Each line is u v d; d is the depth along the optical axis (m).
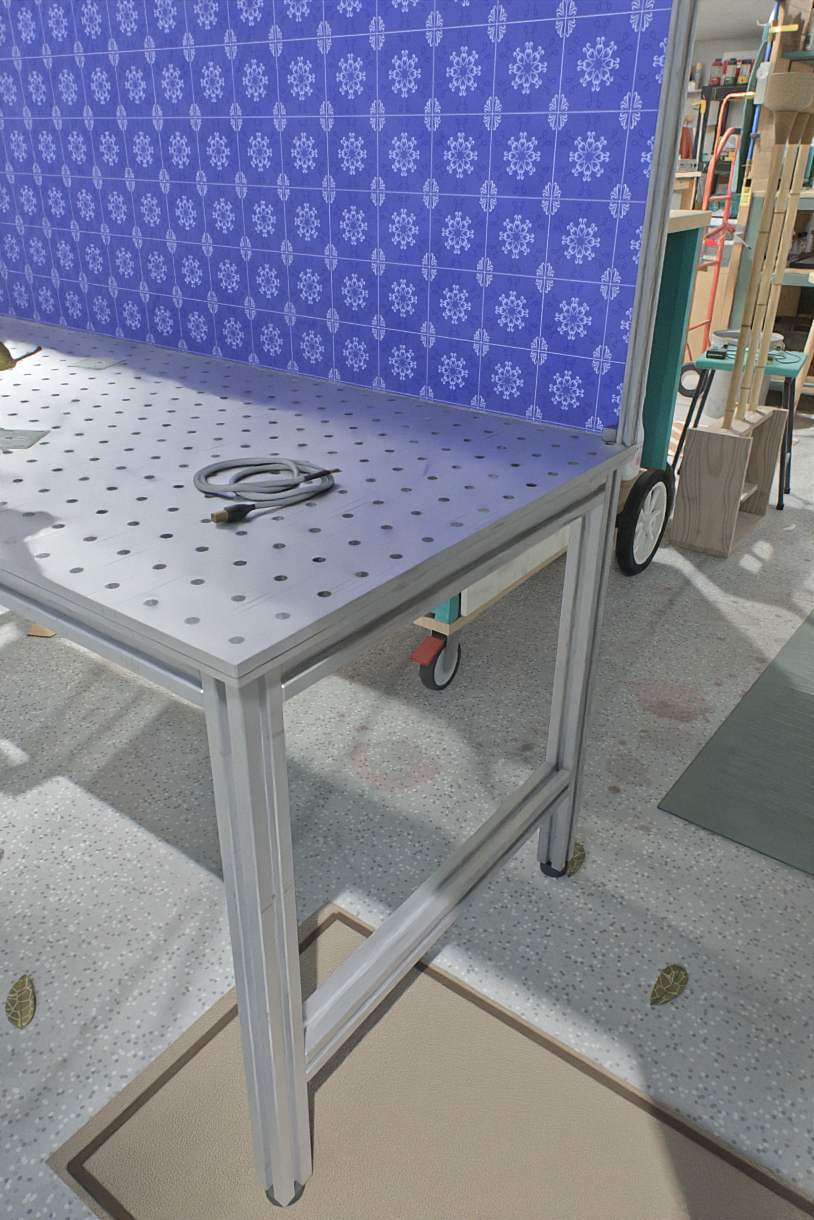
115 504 0.927
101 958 1.297
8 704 1.882
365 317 1.329
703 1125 1.085
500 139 1.103
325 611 0.716
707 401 3.972
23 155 1.680
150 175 1.496
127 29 1.409
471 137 1.125
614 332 1.103
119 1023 1.202
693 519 2.605
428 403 1.310
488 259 1.172
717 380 3.876
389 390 1.352
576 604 1.232
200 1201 0.998
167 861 1.472
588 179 1.055
